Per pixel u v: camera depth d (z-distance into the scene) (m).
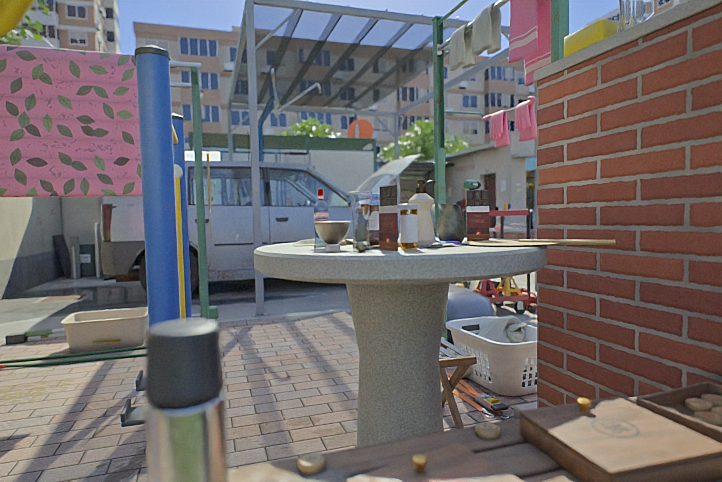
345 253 1.026
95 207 7.438
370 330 1.256
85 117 2.692
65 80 2.655
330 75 5.849
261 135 7.794
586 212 1.326
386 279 0.951
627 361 1.215
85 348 2.917
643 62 1.138
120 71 2.737
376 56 5.196
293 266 1.036
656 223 1.121
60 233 7.220
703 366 1.027
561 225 1.422
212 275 4.813
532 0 1.775
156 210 1.197
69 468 1.537
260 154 8.054
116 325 2.953
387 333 1.231
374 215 1.268
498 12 2.075
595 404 0.797
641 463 0.608
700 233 1.022
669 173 1.085
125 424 1.399
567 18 1.673
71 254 6.772
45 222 6.569
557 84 1.415
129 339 2.992
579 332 1.369
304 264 1.015
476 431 0.785
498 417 1.851
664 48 1.085
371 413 1.282
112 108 2.745
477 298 2.971
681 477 0.619
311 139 8.712
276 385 2.264
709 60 0.990
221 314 4.012
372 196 1.261
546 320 1.502
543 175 1.489
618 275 1.231
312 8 3.910
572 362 1.400
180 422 0.432
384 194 1.080
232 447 1.655
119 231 4.531
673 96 1.069
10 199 5.424
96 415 1.957
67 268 7.028
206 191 7.373
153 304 1.212
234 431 1.780
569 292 1.401
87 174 2.711
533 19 1.772
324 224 1.116
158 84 1.187
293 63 5.263
